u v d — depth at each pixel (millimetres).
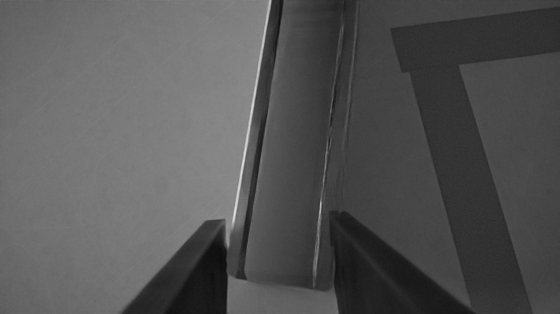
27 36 194
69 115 183
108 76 189
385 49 193
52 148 179
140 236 169
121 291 163
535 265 167
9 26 195
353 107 185
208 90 187
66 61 190
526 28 197
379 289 52
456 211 173
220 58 191
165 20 197
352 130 182
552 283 165
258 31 195
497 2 201
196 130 182
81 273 165
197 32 195
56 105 185
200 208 172
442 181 176
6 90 186
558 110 186
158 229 170
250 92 187
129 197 173
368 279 57
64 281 164
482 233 170
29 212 171
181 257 63
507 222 172
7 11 198
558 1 201
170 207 172
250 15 198
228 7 199
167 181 175
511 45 194
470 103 186
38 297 162
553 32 196
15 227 170
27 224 170
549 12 199
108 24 196
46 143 180
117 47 193
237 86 188
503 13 199
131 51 192
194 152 179
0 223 170
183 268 57
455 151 180
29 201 173
